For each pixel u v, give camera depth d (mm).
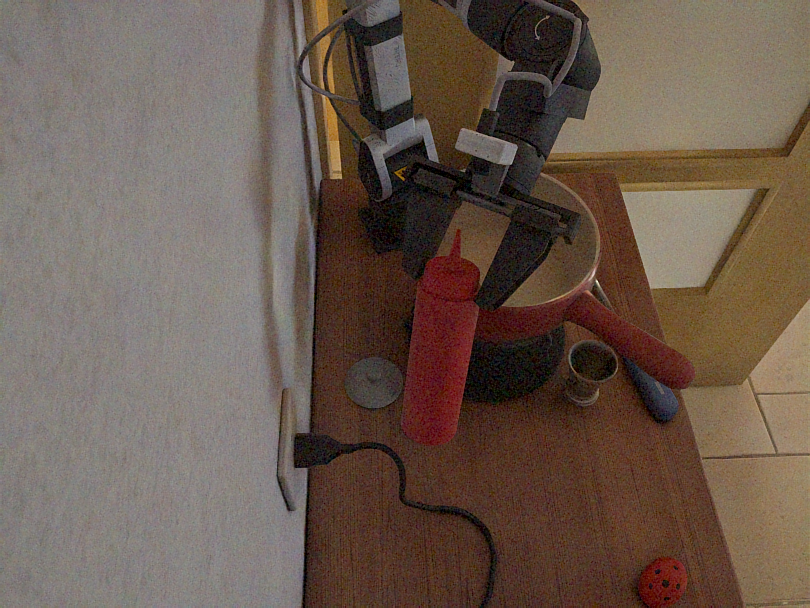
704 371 1842
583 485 836
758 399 1901
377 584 769
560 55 563
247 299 500
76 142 223
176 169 333
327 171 1182
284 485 621
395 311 977
